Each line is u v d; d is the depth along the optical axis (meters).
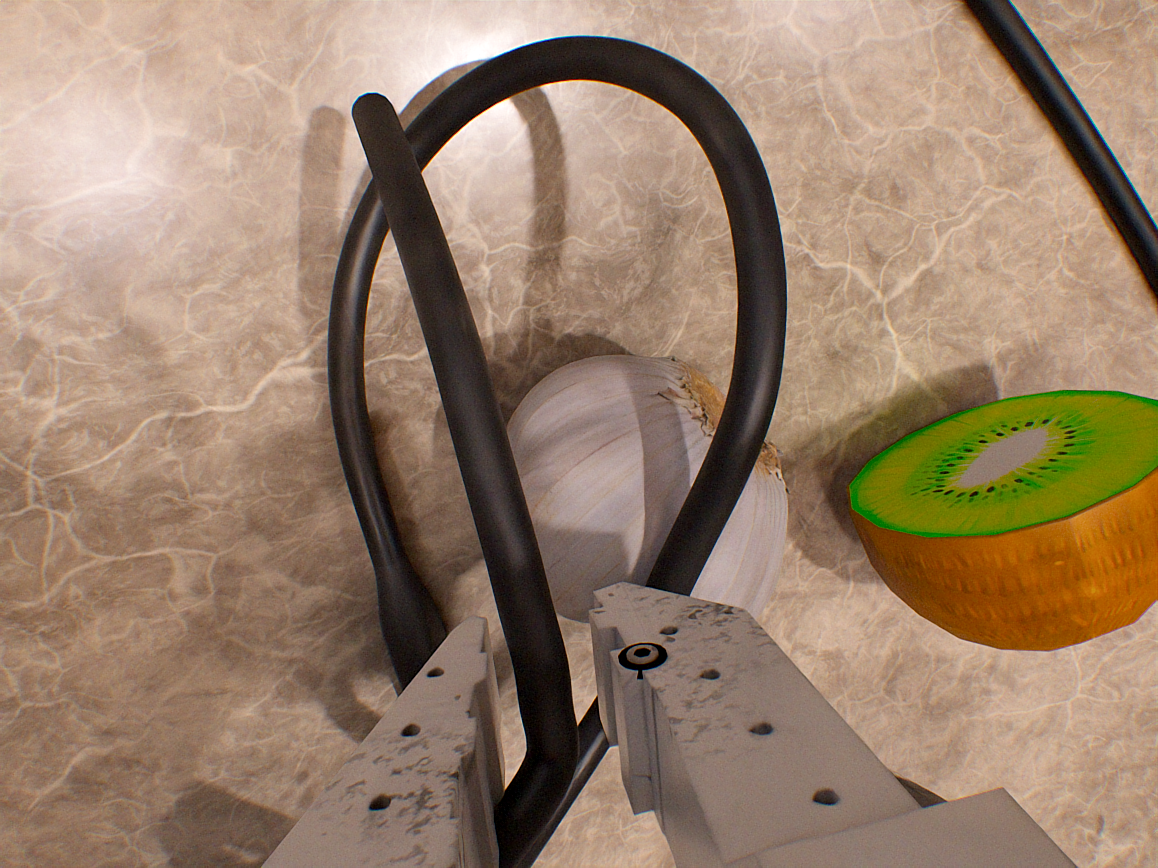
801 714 0.082
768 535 0.132
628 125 0.164
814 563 0.185
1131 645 0.209
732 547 0.127
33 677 0.150
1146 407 0.156
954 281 0.186
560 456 0.127
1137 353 0.200
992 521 0.142
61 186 0.142
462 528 0.165
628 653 0.094
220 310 0.150
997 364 0.191
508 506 0.096
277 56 0.148
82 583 0.150
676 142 0.167
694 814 0.076
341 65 0.151
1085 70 0.188
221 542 0.155
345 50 0.151
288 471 0.156
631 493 0.125
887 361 0.184
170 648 0.155
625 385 0.130
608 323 0.168
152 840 0.158
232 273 0.150
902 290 0.183
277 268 0.152
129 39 0.142
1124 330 0.198
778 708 0.083
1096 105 0.189
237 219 0.149
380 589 0.155
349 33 0.150
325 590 0.160
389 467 0.161
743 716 0.083
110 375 0.147
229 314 0.151
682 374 0.138
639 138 0.165
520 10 0.157
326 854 0.072
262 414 0.154
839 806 0.070
